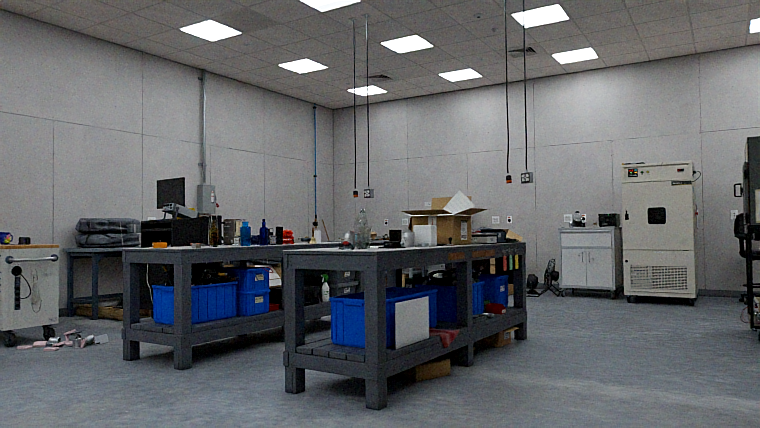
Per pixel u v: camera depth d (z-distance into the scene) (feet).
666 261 23.788
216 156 29.568
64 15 21.580
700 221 26.942
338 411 10.159
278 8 21.144
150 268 19.925
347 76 30.459
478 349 15.342
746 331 17.558
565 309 22.879
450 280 14.521
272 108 33.336
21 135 21.380
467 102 33.327
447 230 13.917
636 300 25.511
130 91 25.362
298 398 10.986
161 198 21.516
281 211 33.787
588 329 18.228
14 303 16.461
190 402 10.805
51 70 22.395
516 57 27.442
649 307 23.184
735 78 26.304
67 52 22.961
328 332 18.222
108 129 24.410
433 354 11.914
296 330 11.337
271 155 33.161
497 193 32.261
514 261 16.777
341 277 19.170
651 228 24.098
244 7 20.996
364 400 10.806
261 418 9.823
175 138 27.383
